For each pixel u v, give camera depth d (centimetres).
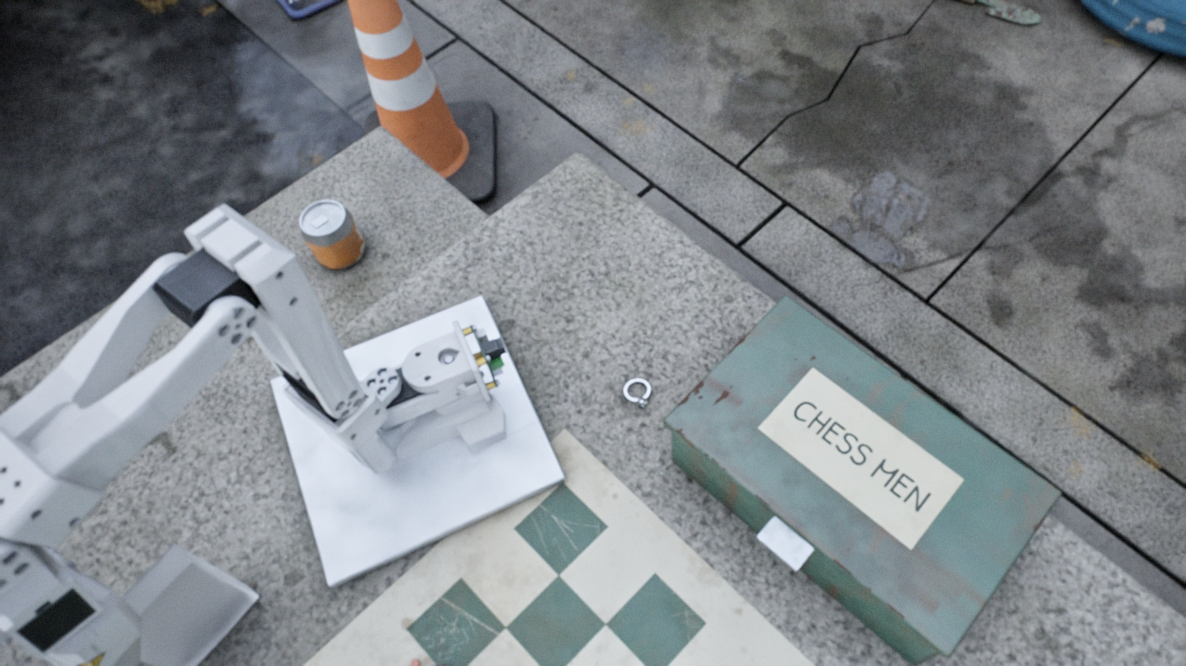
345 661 54.8
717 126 174.5
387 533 58.1
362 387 51.3
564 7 193.3
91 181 168.6
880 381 56.4
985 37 187.2
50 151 172.7
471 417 60.4
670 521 59.3
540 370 65.4
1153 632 55.3
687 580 57.2
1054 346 147.9
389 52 141.5
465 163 167.2
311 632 55.8
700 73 182.3
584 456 61.7
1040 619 55.8
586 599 56.6
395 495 59.5
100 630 40.1
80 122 176.6
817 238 160.0
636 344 66.4
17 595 35.7
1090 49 185.0
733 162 169.8
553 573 57.5
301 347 42.9
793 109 176.7
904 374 146.8
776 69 182.7
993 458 53.6
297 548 58.6
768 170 168.5
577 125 175.7
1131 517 132.5
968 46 185.8
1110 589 56.7
